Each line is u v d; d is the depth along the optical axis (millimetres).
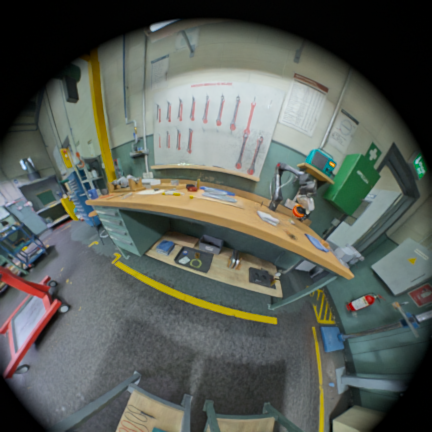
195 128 447
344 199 343
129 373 348
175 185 639
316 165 328
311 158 318
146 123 406
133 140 530
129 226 650
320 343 579
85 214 1095
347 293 708
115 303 707
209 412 216
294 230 443
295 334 711
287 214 765
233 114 308
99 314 573
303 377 364
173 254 1074
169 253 1043
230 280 945
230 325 795
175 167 711
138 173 841
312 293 1148
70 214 1474
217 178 768
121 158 685
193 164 669
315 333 683
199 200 464
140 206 386
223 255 1189
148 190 610
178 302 888
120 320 619
